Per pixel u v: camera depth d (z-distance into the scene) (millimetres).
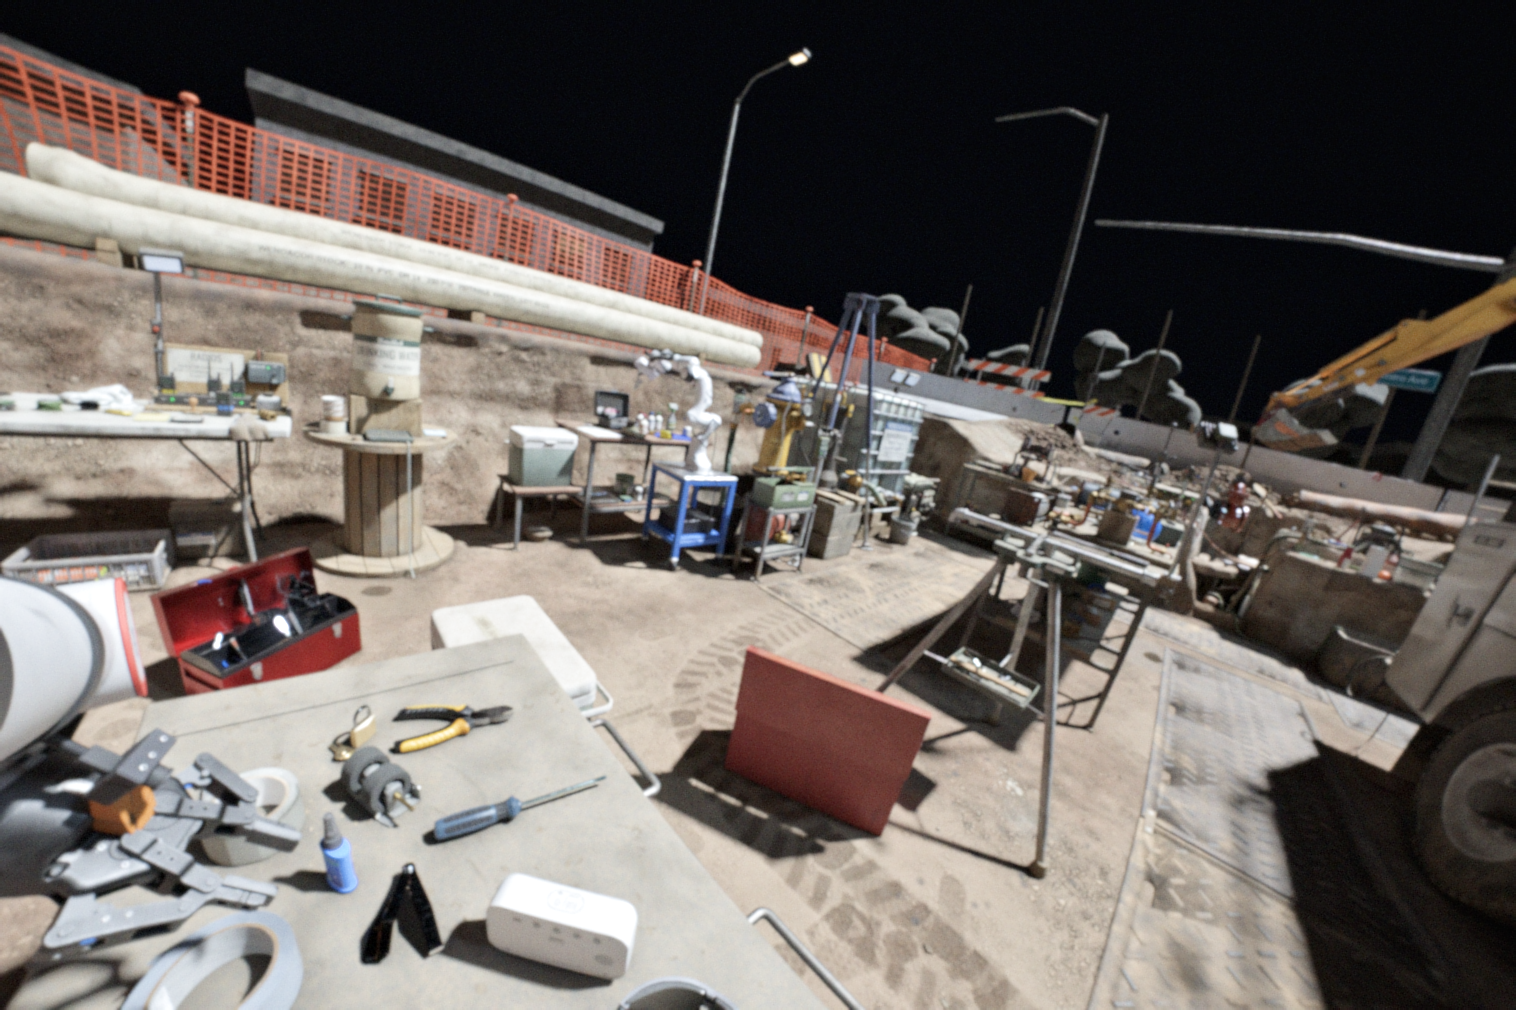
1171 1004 997
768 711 1452
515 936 436
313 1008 354
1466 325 4120
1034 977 1056
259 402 2033
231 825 317
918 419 4745
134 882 252
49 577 1511
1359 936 1213
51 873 228
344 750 620
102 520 1969
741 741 1558
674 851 608
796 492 3243
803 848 1350
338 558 2284
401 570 2328
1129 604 4265
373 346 2112
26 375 1853
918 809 1567
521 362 3654
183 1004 332
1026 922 1204
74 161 2165
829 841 1389
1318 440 5248
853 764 1423
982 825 1536
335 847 442
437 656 880
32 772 234
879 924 1157
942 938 1138
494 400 3605
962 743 1952
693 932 511
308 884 451
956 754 1877
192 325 2269
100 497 1991
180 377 1930
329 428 2071
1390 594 3233
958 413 9431
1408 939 1224
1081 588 3293
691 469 3151
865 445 4123
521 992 415
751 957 495
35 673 99
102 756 236
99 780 234
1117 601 3149
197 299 2255
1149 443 8885
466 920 466
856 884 1262
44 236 1979
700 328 5651
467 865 525
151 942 361
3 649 75
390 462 2289
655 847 608
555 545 3133
